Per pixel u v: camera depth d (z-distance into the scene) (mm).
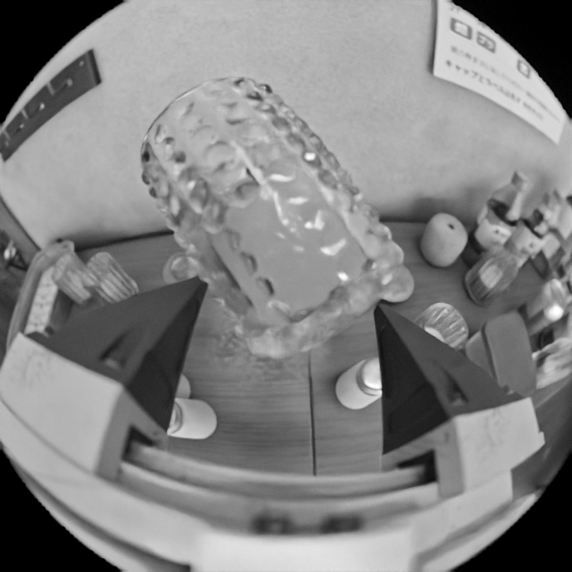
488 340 262
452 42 141
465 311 366
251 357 350
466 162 342
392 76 231
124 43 142
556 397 852
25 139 179
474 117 254
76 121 224
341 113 297
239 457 277
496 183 367
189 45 182
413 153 348
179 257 440
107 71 173
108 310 62
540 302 256
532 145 248
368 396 238
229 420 304
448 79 200
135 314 64
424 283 398
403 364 73
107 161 318
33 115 139
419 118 286
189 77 229
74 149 270
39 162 253
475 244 369
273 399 319
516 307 358
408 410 64
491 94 191
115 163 327
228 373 339
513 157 295
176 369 75
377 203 456
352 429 291
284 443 287
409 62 203
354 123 311
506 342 257
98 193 374
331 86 258
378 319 100
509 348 252
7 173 219
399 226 466
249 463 272
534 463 647
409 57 196
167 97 249
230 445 286
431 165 364
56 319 352
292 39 193
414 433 56
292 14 157
